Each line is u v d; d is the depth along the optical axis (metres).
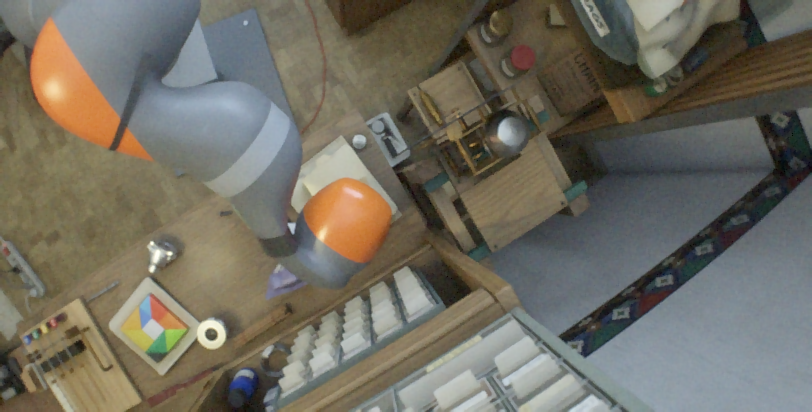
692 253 0.893
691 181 1.228
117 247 1.675
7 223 1.618
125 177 1.673
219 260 1.063
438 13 1.787
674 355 0.659
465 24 1.181
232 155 0.517
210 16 1.694
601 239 1.246
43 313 1.015
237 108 0.519
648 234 1.099
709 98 0.616
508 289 0.497
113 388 1.020
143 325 1.016
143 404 1.049
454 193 1.534
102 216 1.666
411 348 0.489
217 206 1.060
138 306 1.026
